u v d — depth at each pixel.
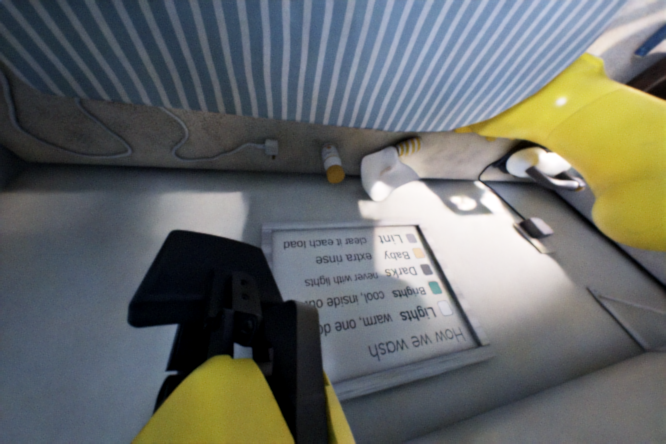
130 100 0.227
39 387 0.222
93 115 0.325
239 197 0.441
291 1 0.180
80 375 0.234
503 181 0.730
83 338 0.253
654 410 0.227
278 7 0.182
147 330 0.271
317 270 0.363
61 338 0.249
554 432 0.221
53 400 0.218
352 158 0.496
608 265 0.555
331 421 0.053
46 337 0.247
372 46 0.218
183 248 0.147
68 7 0.163
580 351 0.379
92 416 0.217
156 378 0.244
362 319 0.326
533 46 0.244
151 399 0.233
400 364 0.298
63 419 0.212
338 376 0.274
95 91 0.214
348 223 0.432
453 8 0.202
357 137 0.444
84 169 0.405
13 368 0.227
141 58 0.197
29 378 0.224
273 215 0.430
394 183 0.538
